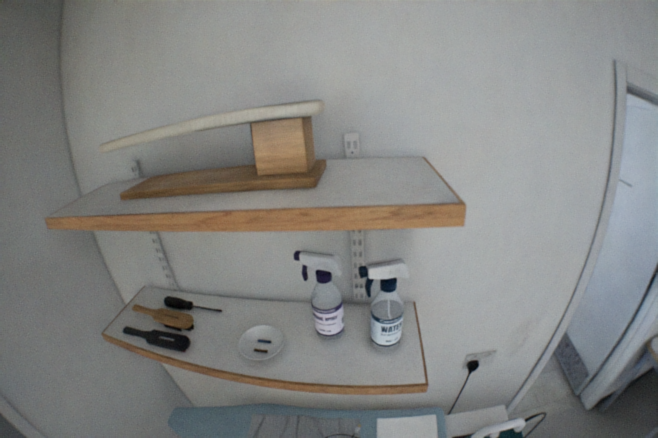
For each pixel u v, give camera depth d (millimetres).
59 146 606
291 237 678
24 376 335
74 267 674
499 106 498
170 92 562
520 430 596
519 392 878
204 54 521
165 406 998
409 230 636
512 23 417
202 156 620
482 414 770
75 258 683
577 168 515
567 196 548
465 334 755
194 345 587
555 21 386
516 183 558
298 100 549
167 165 639
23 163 455
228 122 385
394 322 520
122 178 672
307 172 427
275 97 550
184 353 559
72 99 583
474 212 600
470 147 544
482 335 753
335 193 380
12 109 374
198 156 621
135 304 674
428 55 481
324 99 543
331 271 541
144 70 541
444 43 465
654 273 745
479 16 427
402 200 338
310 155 444
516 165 542
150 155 633
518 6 396
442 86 502
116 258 811
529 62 445
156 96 568
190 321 626
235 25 490
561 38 400
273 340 602
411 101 524
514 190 566
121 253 795
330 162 552
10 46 286
